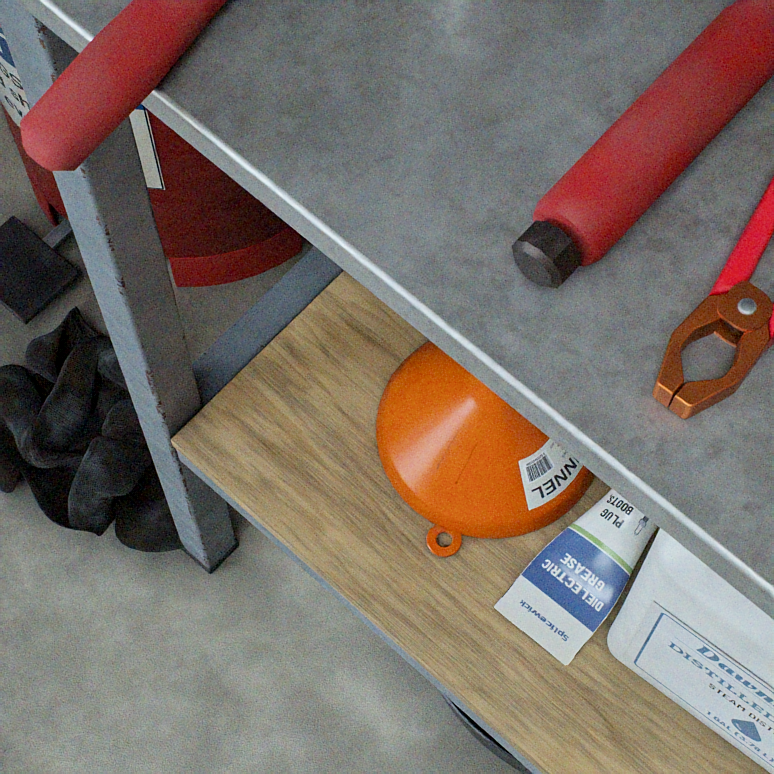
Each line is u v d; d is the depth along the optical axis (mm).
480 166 533
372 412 1095
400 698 1327
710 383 492
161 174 1286
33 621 1351
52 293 1418
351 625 1349
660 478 493
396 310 530
